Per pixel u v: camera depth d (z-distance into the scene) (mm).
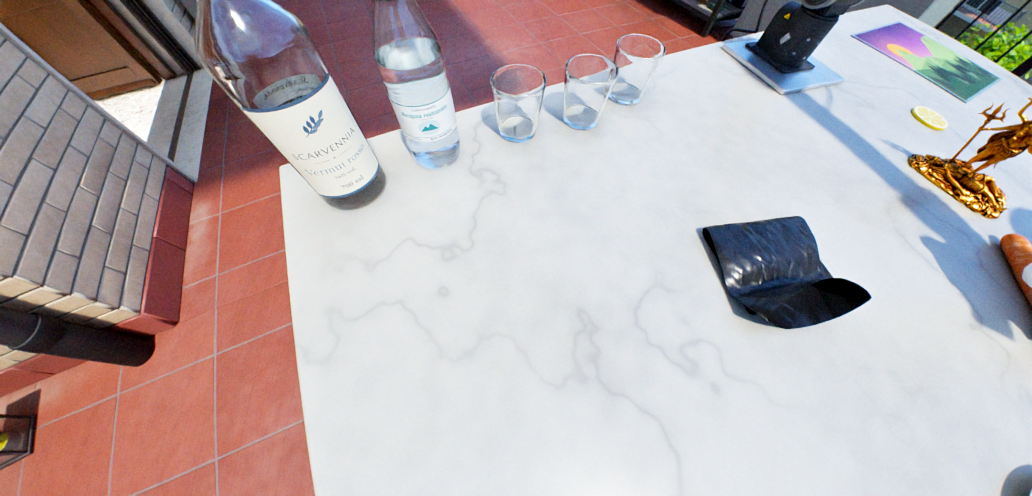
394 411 236
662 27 2147
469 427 231
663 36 2074
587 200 348
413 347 262
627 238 322
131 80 1665
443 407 238
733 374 252
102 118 977
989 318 276
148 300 915
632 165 379
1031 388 239
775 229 310
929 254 316
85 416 831
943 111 466
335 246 313
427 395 242
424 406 238
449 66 1826
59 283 693
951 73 534
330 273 297
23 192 672
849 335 269
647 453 223
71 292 718
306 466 799
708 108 444
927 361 256
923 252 317
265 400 881
